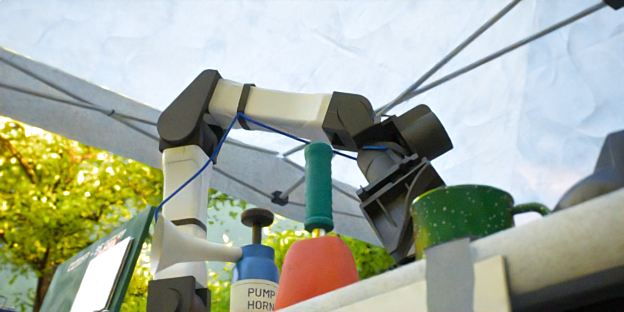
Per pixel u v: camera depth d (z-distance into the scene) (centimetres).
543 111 361.7
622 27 321.4
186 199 113.8
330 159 87.6
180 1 277.7
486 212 66.0
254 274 94.7
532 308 58.5
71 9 268.6
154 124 292.2
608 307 53.6
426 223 67.5
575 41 334.0
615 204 48.4
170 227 93.5
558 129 364.1
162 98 302.8
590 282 50.1
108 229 1301.1
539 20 336.6
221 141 116.2
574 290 51.4
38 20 268.1
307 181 86.2
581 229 49.6
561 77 347.3
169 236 92.6
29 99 271.2
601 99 345.4
